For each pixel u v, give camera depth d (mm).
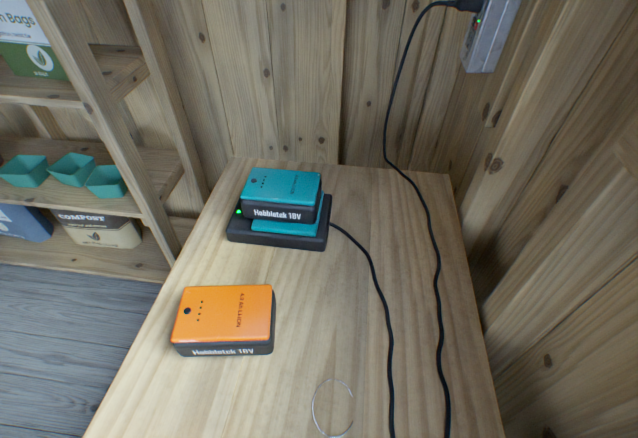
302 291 477
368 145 1263
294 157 1353
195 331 376
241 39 1052
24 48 825
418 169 1181
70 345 1304
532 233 475
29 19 768
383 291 476
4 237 1534
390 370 396
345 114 1185
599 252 309
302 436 354
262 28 1020
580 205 288
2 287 1490
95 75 776
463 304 461
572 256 318
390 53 1018
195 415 369
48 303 1432
